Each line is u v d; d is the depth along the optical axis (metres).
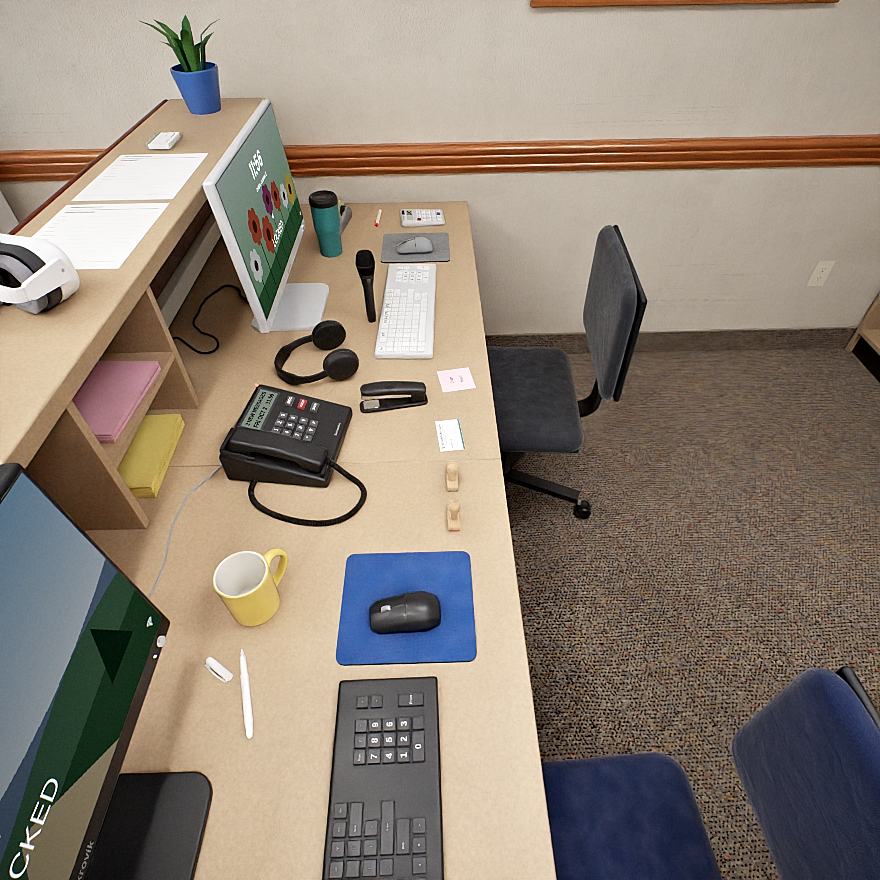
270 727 0.761
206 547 0.967
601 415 2.273
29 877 0.498
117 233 1.079
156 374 1.057
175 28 1.679
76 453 0.854
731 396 2.347
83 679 0.585
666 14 1.683
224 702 0.785
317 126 1.877
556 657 1.572
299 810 0.693
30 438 0.703
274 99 1.818
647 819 0.893
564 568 1.774
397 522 1.000
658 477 2.037
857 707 0.612
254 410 1.111
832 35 1.730
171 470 1.094
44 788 0.523
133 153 1.395
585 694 1.501
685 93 1.834
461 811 0.691
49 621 0.546
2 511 0.503
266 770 0.724
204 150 1.406
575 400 1.626
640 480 2.028
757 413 2.272
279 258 1.348
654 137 1.927
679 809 0.904
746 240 2.204
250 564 0.869
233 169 1.109
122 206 1.168
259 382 1.282
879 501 1.950
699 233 2.179
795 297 2.394
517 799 0.699
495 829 0.677
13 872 0.483
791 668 1.544
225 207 1.054
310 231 1.827
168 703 0.784
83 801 0.570
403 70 1.769
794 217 2.142
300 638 0.850
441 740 0.747
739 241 2.206
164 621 0.742
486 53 1.742
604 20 1.690
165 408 1.218
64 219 1.126
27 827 0.501
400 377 1.290
